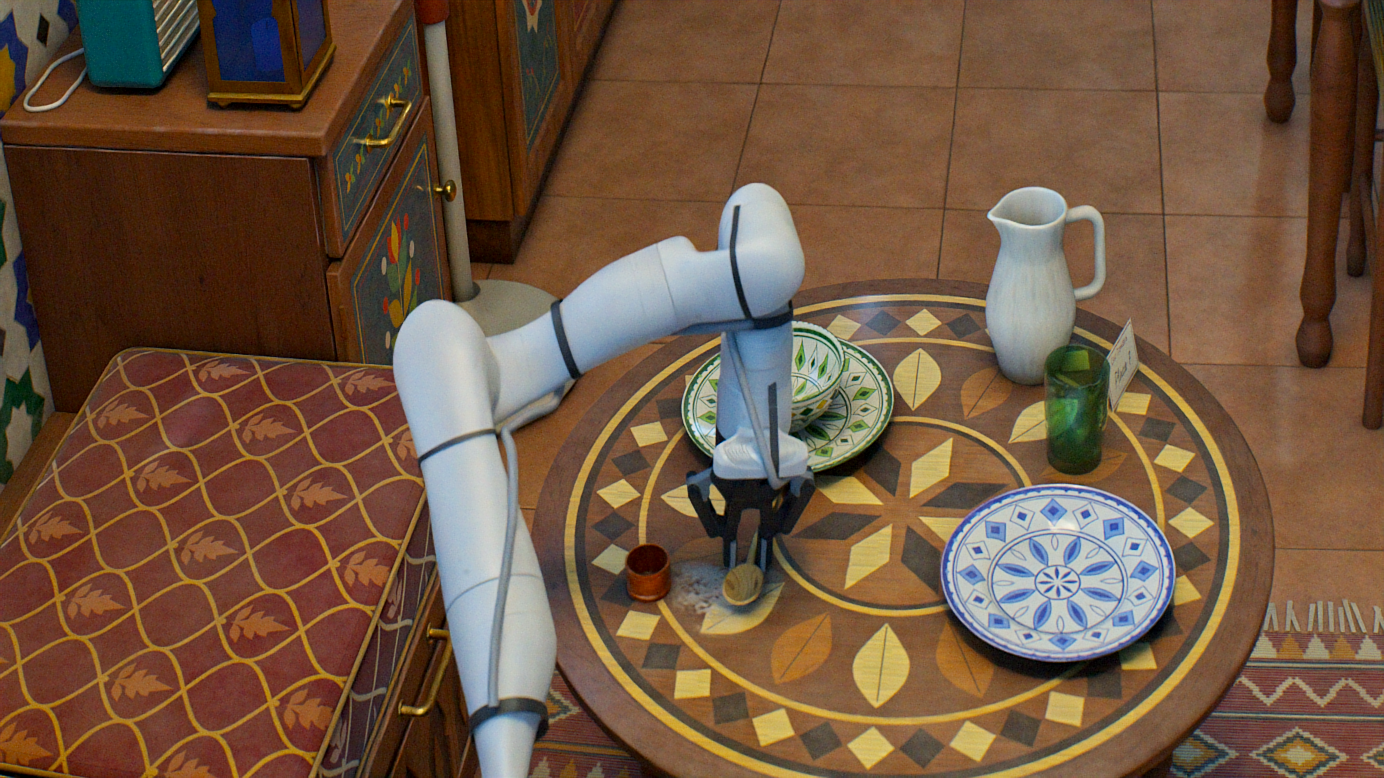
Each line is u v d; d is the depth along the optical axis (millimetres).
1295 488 2924
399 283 2900
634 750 1888
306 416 2584
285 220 2648
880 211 3697
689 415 2260
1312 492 2910
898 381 2299
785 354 1926
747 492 2013
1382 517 2840
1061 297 2218
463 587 1775
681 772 1851
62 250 2761
